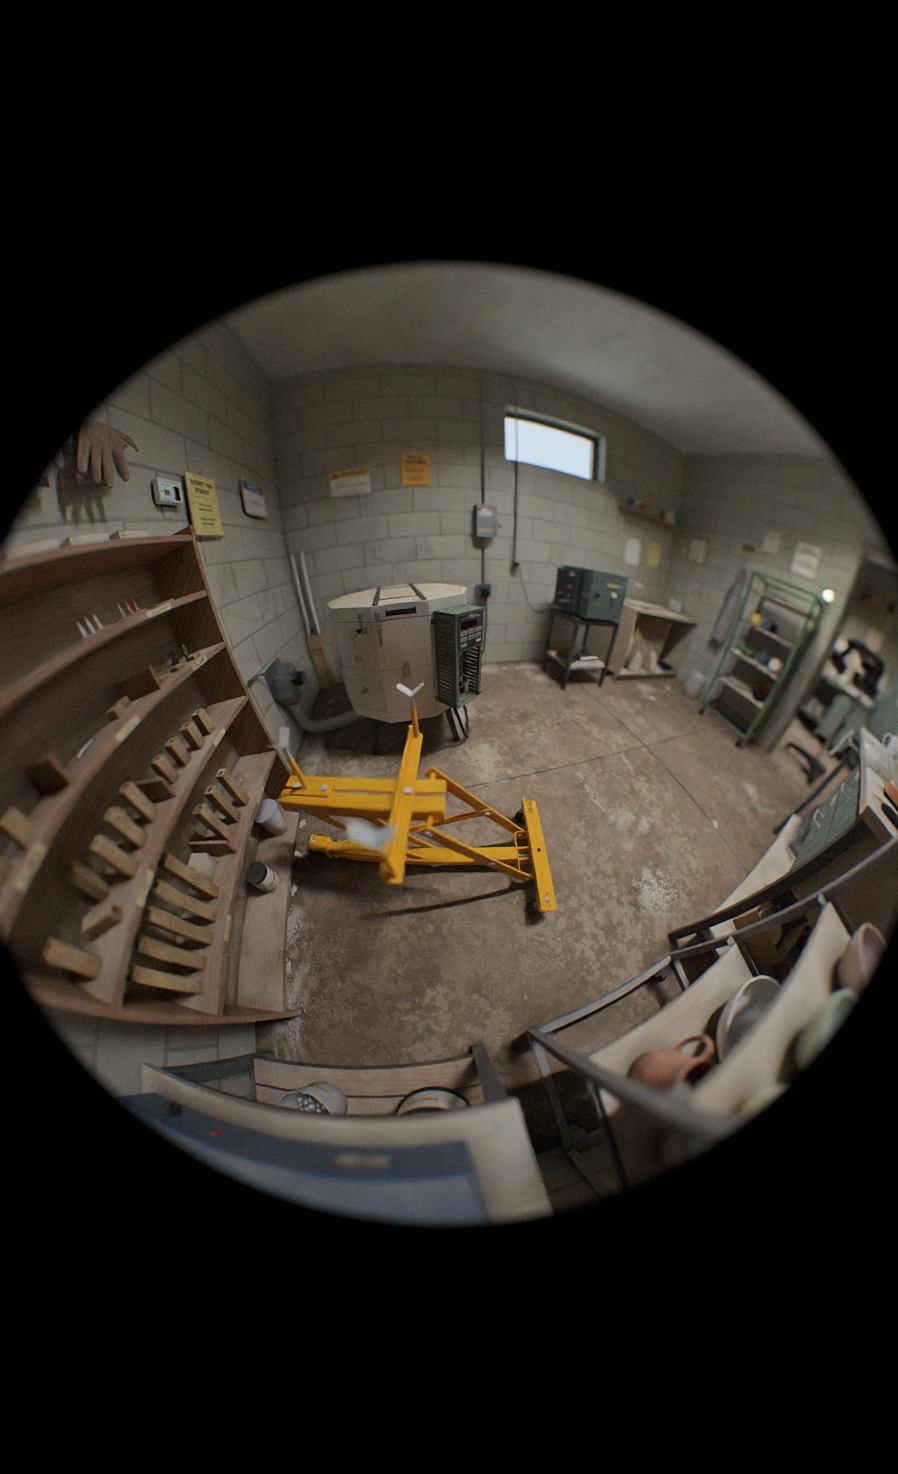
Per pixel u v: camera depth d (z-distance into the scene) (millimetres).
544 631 2327
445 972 667
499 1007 562
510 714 1778
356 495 1279
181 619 508
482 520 1502
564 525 1639
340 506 1307
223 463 506
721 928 454
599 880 872
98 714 270
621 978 561
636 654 2170
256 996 456
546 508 1530
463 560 1775
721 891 683
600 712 1787
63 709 175
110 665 297
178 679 421
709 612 1672
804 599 642
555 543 1750
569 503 1501
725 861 783
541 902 735
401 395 784
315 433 867
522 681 2157
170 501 326
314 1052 408
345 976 638
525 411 943
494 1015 542
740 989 167
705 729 1602
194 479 384
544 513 1560
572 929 741
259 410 534
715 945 346
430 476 1280
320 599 1741
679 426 634
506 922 794
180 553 388
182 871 379
